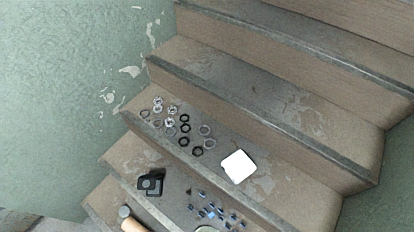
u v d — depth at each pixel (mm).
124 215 972
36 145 664
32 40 504
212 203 866
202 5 831
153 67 928
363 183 578
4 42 453
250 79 810
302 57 684
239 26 759
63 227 1099
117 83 859
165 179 931
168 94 1008
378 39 670
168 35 975
